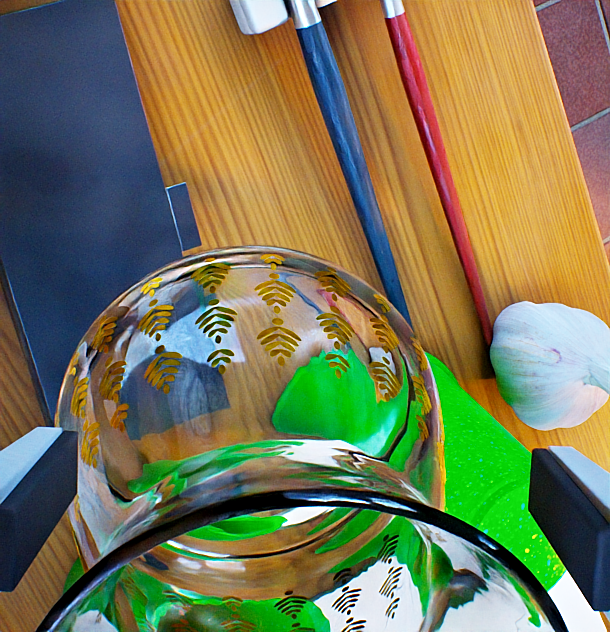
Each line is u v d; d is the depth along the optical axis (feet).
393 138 1.533
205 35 1.393
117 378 0.523
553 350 1.546
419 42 1.526
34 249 1.281
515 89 1.607
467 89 1.572
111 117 1.295
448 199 1.549
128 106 1.301
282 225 1.481
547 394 1.548
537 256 1.673
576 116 4.692
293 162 1.473
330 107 1.424
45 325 1.301
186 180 1.413
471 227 1.612
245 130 1.437
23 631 1.415
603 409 1.779
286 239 1.487
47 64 1.253
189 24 1.381
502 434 1.376
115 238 1.321
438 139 1.515
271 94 1.444
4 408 1.358
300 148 1.475
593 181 4.788
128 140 1.308
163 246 1.348
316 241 1.507
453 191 1.547
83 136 1.284
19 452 0.409
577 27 4.622
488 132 1.599
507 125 1.611
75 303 1.312
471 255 1.589
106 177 1.304
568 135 1.662
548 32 4.562
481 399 1.670
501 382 1.591
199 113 1.406
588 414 1.595
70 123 1.275
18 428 1.370
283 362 0.494
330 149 1.494
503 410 1.692
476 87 1.578
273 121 1.452
